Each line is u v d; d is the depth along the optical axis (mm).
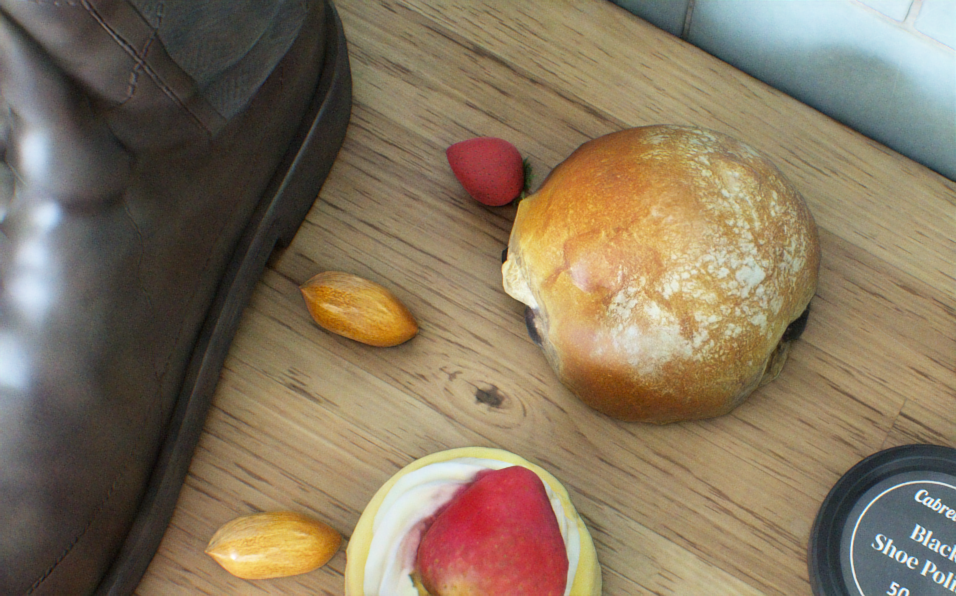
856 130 617
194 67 431
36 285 451
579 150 542
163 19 408
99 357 461
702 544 538
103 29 398
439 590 466
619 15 607
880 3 545
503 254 552
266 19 449
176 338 494
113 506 485
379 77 588
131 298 465
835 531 519
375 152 577
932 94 574
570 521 492
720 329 511
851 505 523
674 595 531
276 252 561
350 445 539
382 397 546
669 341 507
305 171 542
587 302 517
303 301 555
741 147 544
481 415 547
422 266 564
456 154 553
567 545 487
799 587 536
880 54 569
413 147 580
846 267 578
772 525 542
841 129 598
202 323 518
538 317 537
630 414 532
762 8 582
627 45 602
